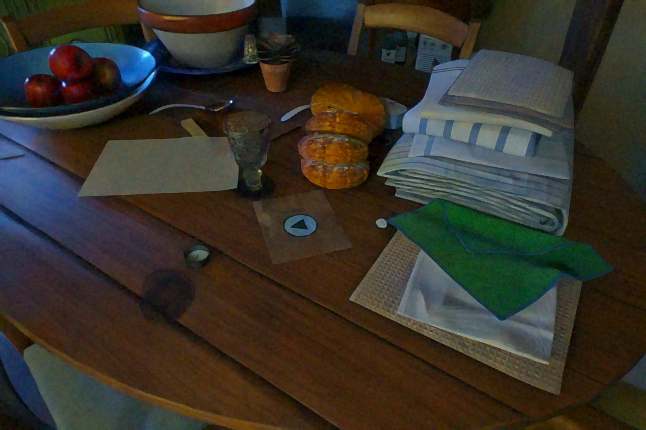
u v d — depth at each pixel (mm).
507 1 2460
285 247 729
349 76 1309
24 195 825
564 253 732
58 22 1293
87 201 815
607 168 943
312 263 704
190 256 702
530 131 801
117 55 1158
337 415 513
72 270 681
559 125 781
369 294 644
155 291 652
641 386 757
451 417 514
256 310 629
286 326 609
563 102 814
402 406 523
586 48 1769
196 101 1154
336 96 1089
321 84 1258
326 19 4413
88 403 816
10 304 628
